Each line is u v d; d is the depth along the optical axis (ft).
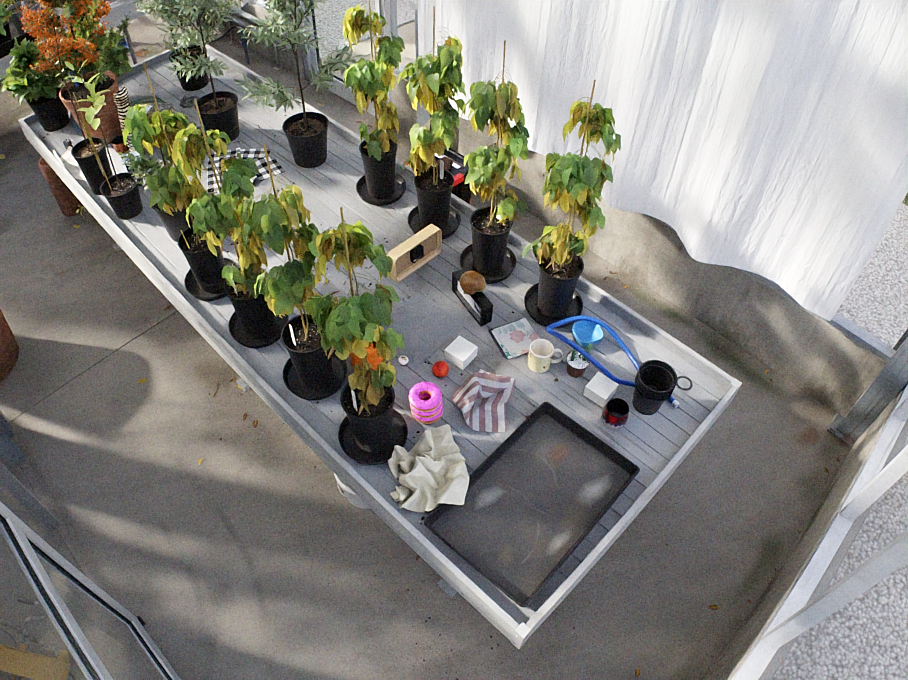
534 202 12.809
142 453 9.492
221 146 6.167
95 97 7.943
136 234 8.896
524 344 7.790
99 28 9.028
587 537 6.328
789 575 7.431
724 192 8.794
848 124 7.227
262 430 9.831
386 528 8.920
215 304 8.102
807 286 8.733
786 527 8.987
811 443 9.883
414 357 7.653
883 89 6.613
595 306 8.237
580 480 6.707
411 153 8.047
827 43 6.831
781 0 6.744
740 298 10.477
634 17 8.418
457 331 7.926
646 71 8.605
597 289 8.218
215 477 9.304
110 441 9.592
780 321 10.125
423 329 7.926
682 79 8.490
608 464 6.829
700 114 8.702
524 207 7.873
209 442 9.664
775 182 8.396
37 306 11.271
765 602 7.631
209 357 10.662
